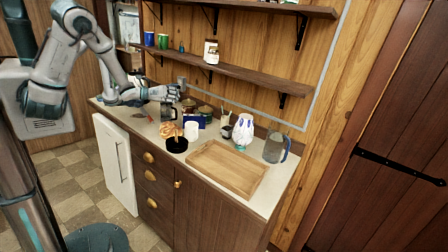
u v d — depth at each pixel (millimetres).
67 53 571
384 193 919
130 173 1335
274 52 1032
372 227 997
